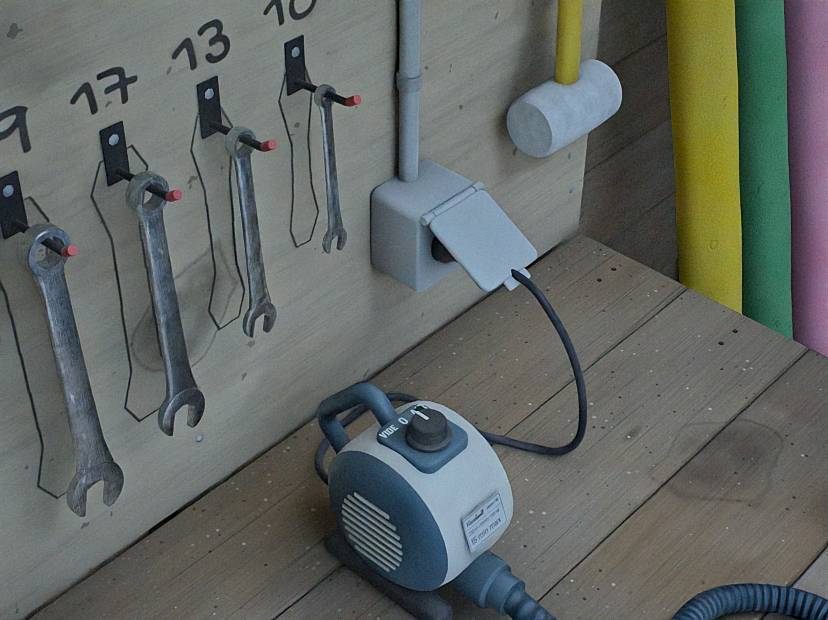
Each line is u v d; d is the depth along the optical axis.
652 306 1.334
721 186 1.378
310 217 1.084
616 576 1.074
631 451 1.180
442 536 0.966
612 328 1.307
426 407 1.011
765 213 1.445
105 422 1.008
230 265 1.036
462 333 1.299
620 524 1.120
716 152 1.359
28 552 1.006
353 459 0.993
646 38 1.496
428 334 1.423
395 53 1.074
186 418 1.077
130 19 0.861
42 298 0.862
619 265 1.384
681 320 1.318
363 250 1.157
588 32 1.274
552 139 1.179
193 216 0.982
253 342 1.098
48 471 0.985
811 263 1.539
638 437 1.194
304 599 1.052
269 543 1.095
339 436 1.067
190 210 0.977
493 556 1.021
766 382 1.251
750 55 1.362
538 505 1.131
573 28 1.165
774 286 1.491
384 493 0.976
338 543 1.075
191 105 0.933
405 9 1.039
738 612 1.048
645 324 1.313
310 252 1.103
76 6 0.826
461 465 0.983
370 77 1.064
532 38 1.209
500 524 0.999
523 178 1.301
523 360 1.270
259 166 1.012
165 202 0.902
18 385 0.926
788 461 1.173
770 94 1.382
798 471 1.164
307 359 1.165
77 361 0.902
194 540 1.097
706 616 1.007
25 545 1.000
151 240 0.910
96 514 1.045
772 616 1.046
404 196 1.119
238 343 1.085
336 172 1.025
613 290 1.352
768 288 1.491
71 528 1.031
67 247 0.822
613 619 1.041
